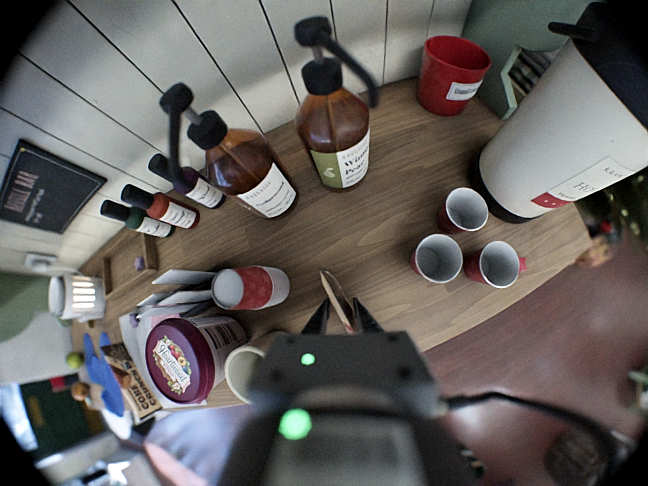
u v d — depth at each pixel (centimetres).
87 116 15.9
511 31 16.5
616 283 75.1
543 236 23.9
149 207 25.1
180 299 21.8
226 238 32.9
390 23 21.8
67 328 39.5
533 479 58.5
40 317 31.3
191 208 32.9
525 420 74.3
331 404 5.3
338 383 8.4
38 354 26.2
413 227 28.0
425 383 7.7
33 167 14.1
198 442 104.7
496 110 28.5
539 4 10.0
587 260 77.5
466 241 26.2
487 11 17.2
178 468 101.1
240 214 33.3
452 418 85.5
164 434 109.6
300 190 32.2
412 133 31.0
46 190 18.5
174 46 15.6
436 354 95.7
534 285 23.0
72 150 17.9
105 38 10.0
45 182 17.4
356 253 28.7
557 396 72.4
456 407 8.3
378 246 28.4
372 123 32.6
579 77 7.1
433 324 24.9
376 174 30.5
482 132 28.9
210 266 32.5
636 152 5.9
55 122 13.0
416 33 24.0
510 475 65.0
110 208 22.6
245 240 32.2
